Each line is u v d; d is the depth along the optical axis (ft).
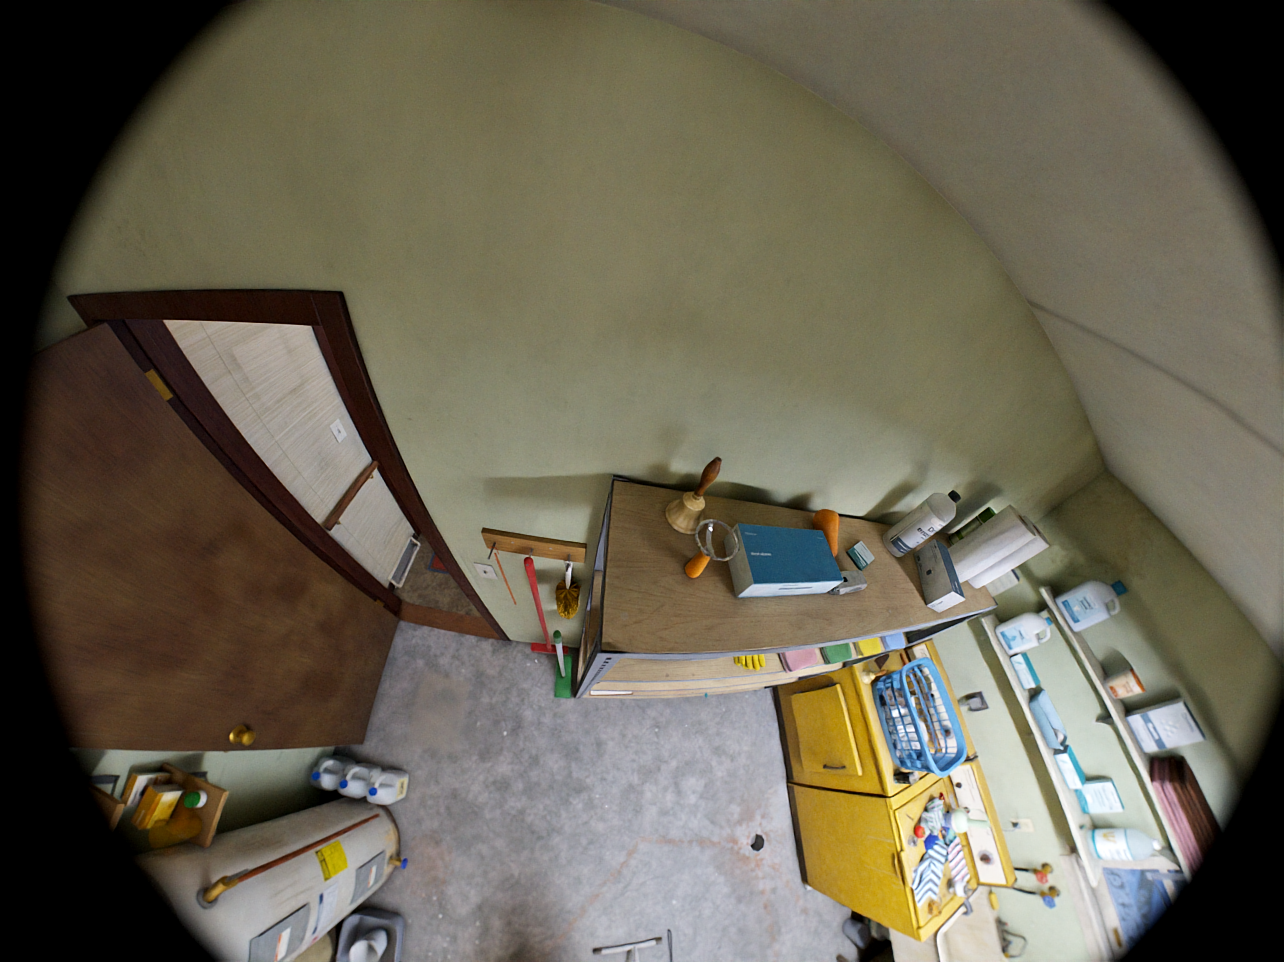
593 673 1.732
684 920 2.701
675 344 1.310
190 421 1.113
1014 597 3.457
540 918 2.314
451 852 2.625
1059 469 2.224
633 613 1.347
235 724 1.230
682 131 0.669
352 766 2.659
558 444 1.721
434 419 1.489
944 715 3.610
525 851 3.033
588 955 2.041
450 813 3.053
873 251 0.952
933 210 0.777
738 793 4.599
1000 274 0.913
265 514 1.961
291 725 1.913
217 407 1.355
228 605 1.447
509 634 5.251
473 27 0.342
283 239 0.617
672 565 1.598
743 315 1.209
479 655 5.176
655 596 1.442
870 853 2.576
